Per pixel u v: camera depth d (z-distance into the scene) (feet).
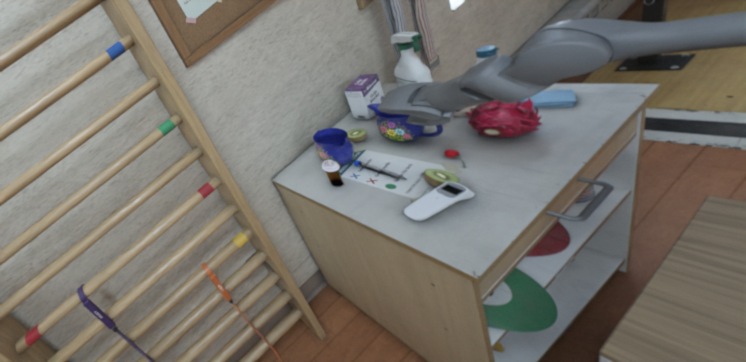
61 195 2.409
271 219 3.231
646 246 2.491
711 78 3.075
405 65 2.662
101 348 2.863
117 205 2.591
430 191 1.999
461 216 1.774
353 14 2.990
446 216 1.821
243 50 2.668
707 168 2.647
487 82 1.291
